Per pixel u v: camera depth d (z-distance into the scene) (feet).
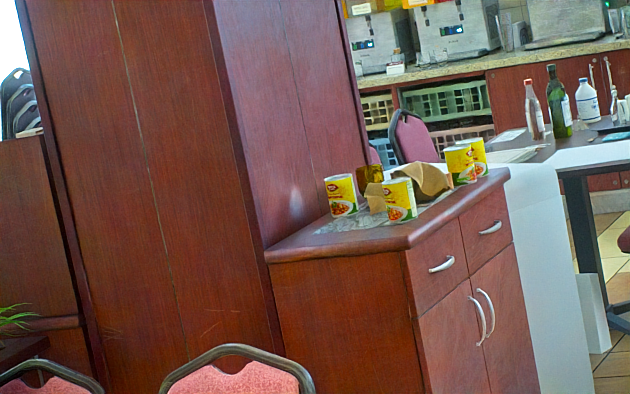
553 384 18.637
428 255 14.196
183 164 14.606
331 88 15.996
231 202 14.495
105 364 15.425
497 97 29.875
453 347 14.475
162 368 15.191
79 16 14.697
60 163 15.119
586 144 21.980
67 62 14.858
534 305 18.448
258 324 14.665
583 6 29.923
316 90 15.708
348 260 14.010
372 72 31.357
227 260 14.646
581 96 23.720
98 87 14.785
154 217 14.855
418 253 14.014
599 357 21.299
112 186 14.963
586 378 18.932
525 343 16.052
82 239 15.228
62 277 15.405
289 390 12.265
